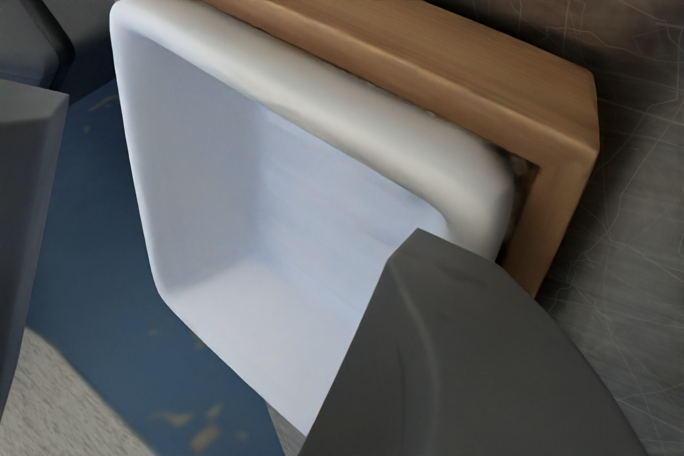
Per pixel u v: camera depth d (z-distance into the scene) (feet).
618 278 0.382
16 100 0.295
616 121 0.344
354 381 0.201
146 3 0.435
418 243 0.244
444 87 0.301
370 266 0.487
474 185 0.271
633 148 0.341
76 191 3.881
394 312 0.185
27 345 2.756
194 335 2.455
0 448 2.258
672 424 0.382
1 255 0.274
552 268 0.426
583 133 0.262
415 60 0.318
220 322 0.601
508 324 0.179
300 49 0.379
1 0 3.113
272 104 0.347
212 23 0.411
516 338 0.169
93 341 2.632
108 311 2.775
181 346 2.426
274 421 0.985
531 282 0.305
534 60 0.337
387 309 0.193
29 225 0.291
